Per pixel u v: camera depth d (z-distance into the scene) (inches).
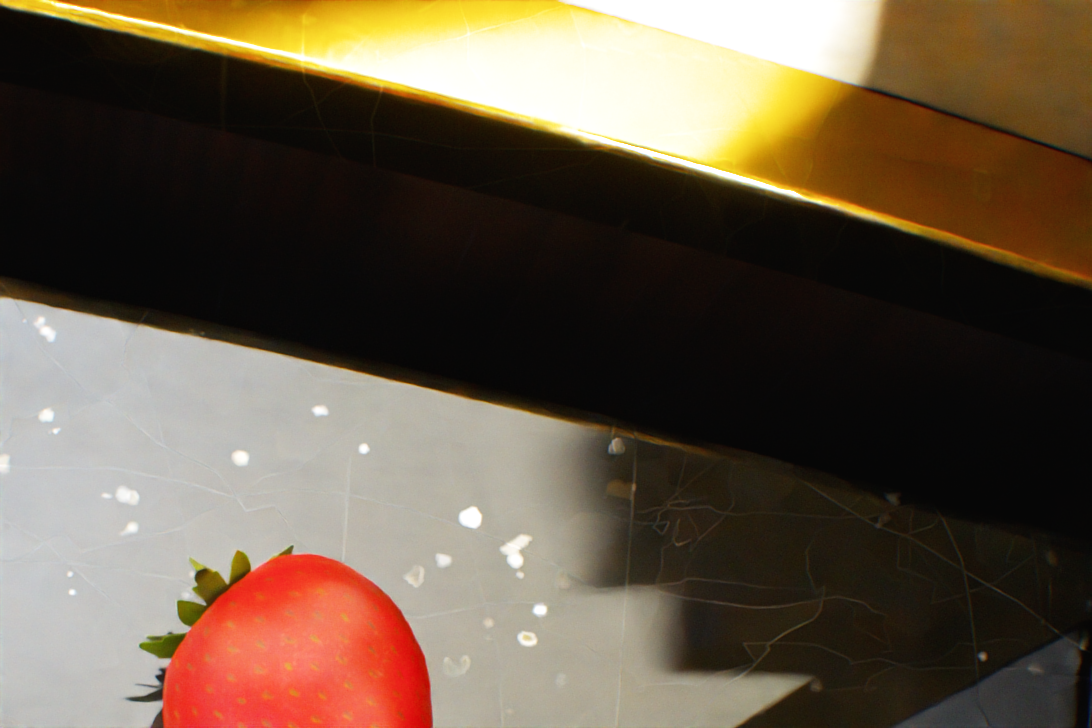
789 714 7.50
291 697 6.20
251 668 6.26
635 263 8.22
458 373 9.60
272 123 7.45
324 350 7.65
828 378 8.89
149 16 7.00
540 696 7.34
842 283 7.81
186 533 7.29
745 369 8.97
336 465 7.47
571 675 7.39
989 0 6.80
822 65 7.44
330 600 6.37
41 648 7.07
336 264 8.73
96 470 7.30
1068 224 7.47
